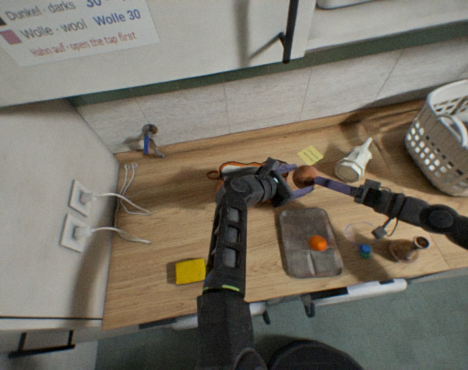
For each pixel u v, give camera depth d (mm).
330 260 780
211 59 401
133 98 805
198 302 381
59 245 627
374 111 1023
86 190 764
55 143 678
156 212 916
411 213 570
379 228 603
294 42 400
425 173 880
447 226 532
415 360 1353
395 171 921
